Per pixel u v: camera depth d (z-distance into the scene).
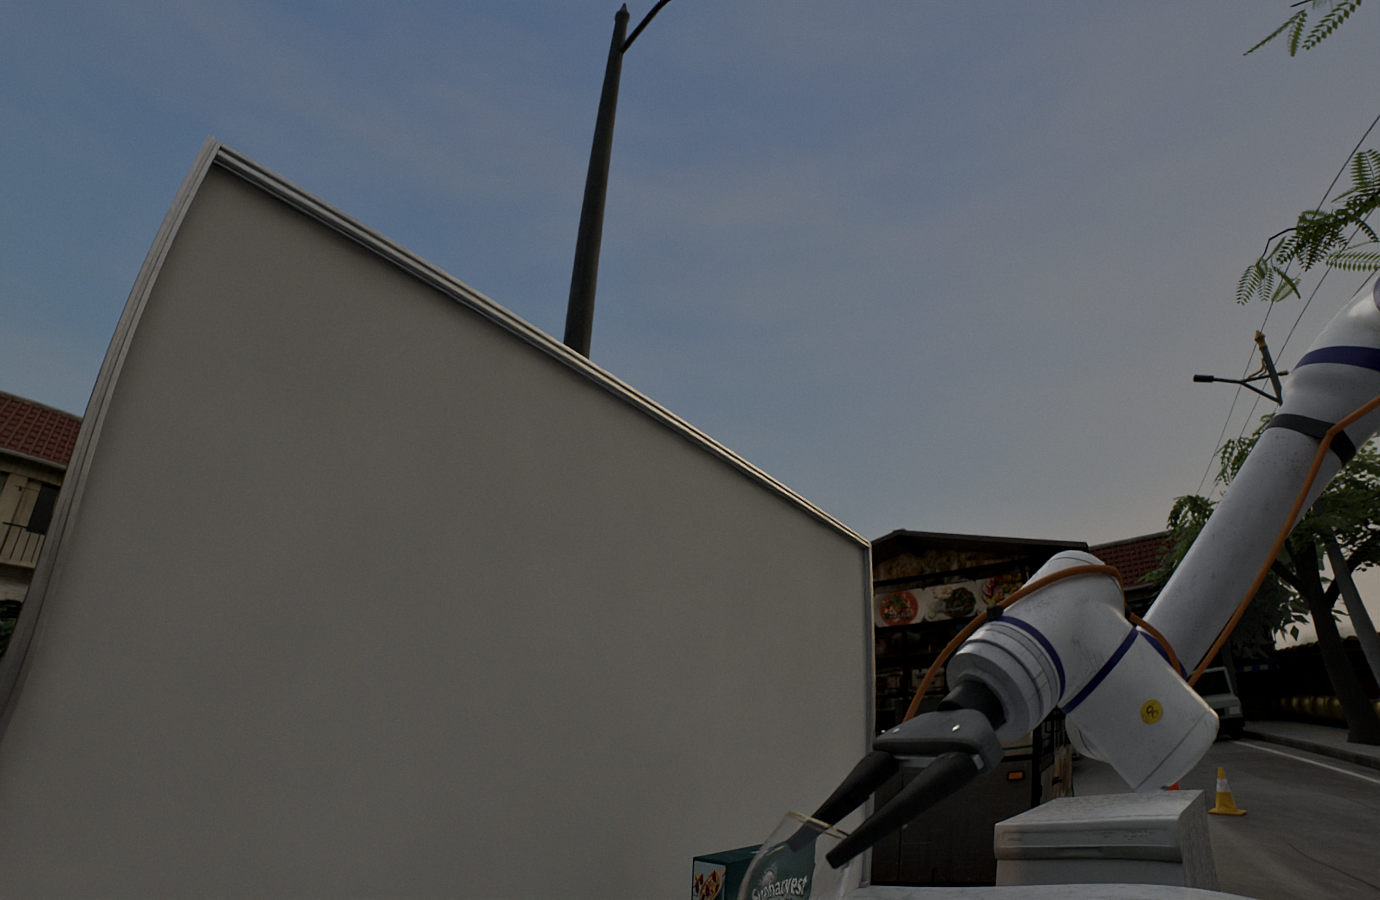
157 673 0.496
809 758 1.496
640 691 1.065
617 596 1.063
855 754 1.717
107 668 0.457
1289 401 0.571
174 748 0.491
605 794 0.955
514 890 0.780
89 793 0.423
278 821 0.559
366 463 0.745
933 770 0.422
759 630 1.402
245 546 0.604
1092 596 0.506
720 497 1.367
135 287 0.509
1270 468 0.547
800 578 1.601
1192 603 0.551
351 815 0.632
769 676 1.405
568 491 1.016
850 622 1.814
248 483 0.618
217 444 0.593
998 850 1.814
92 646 0.450
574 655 0.963
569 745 0.919
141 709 0.474
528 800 0.838
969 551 3.588
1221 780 5.030
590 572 1.023
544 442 0.993
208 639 0.550
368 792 0.657
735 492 1.419
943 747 0.449
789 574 1.557
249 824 0.532
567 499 1.011
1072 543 2.938
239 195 0.632
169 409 0.550
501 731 0.830
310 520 0.673
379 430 0.766
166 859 0.457
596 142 4.945
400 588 0.754
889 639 5.848
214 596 0.565
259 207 0.654
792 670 1.493
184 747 0.500
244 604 0.591
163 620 0.513
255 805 0.544
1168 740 0.425
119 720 0.455
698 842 1.109
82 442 0.456
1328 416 0.530
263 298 0.655
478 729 0.801
